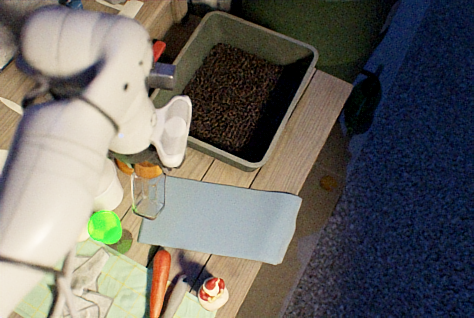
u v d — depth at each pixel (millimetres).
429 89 2274
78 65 337
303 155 1116
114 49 331
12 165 299
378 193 2019
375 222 1958
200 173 1088
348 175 2052
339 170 2059
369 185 2035
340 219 1961
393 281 1849
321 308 1795
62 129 309
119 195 1024
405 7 2509
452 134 2162
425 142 2139
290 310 1789
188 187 1069
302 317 1779
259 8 1401
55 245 300
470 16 2497
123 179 1076
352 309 1797
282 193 1060
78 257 987
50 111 312
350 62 1508
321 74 1226
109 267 984
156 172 664
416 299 1820
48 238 294
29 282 298
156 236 1014
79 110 316
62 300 332
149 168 653
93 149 323
